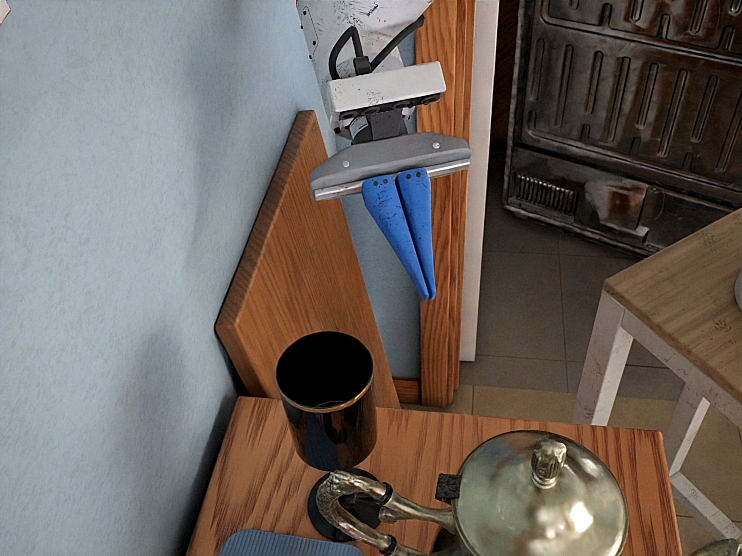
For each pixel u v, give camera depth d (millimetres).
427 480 663
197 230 655
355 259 1154
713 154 1739
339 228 1072
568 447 464
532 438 470
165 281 593
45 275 425
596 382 982
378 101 549
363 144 599
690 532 1490
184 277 631
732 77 1603
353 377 566
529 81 1891
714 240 914
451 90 1138
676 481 1425
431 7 1048
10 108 385
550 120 1930
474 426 702
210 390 711
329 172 589
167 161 583
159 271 580
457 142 606
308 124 955
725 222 937
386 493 475
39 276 420
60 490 454
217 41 677
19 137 394
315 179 589
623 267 2054
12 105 387
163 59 565
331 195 605
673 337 808
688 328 814
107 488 515
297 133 942
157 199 569
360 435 526
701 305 837
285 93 921
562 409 1724
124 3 500
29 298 411
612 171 1943
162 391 599
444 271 1421
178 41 591
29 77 400
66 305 449
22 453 413
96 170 476
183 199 619
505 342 1882
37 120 409
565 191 2067
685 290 856
